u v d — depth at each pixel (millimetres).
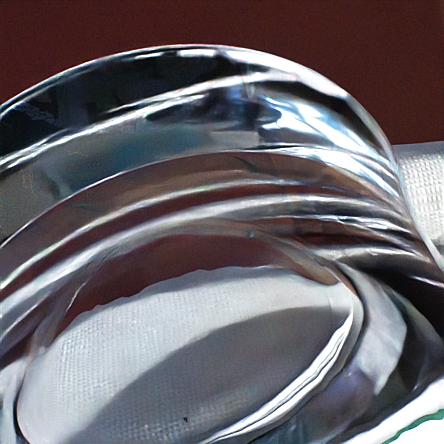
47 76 504
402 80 559
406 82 559
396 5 560
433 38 565
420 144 270
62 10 508
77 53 509
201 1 529
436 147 242
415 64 561
